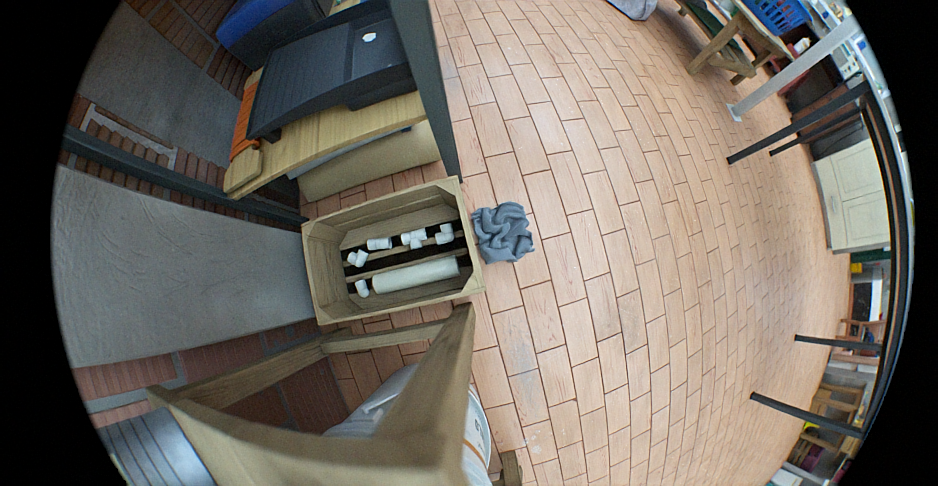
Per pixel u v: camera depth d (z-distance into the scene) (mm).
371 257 571
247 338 297
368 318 561
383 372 543
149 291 91
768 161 650
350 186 557
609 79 657
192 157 216
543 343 557
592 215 597
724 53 483
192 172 219
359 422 249
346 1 354
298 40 282
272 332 372
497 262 581
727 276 578
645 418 522
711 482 434
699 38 746
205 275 196
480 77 647
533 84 646
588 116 634
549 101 640
